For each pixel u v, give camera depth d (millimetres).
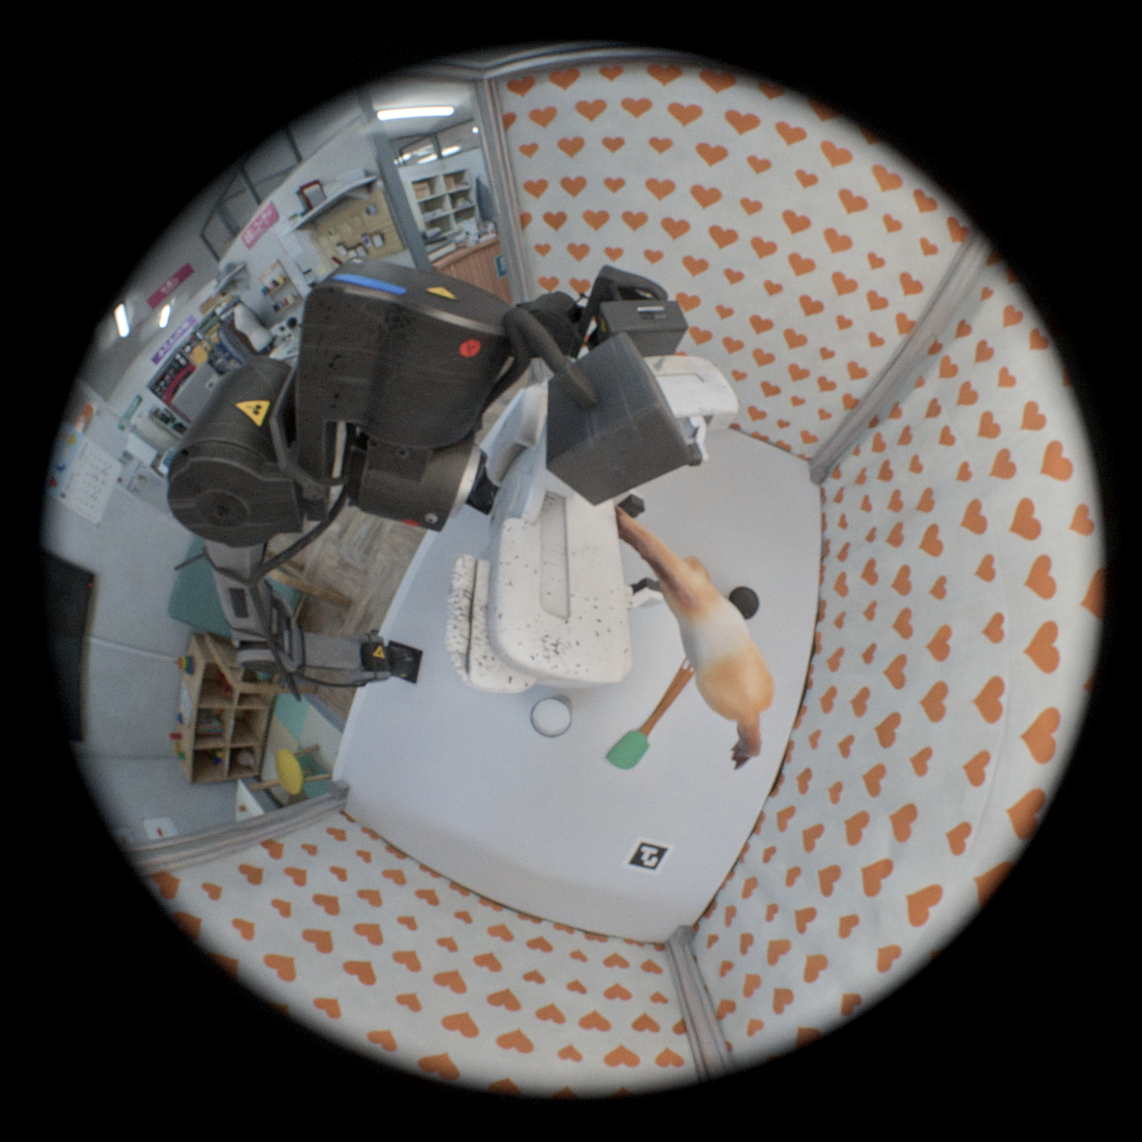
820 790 331
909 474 327
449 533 693
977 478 165
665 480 702
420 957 182
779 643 557
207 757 757
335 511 140
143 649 468
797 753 439
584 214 334
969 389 145
